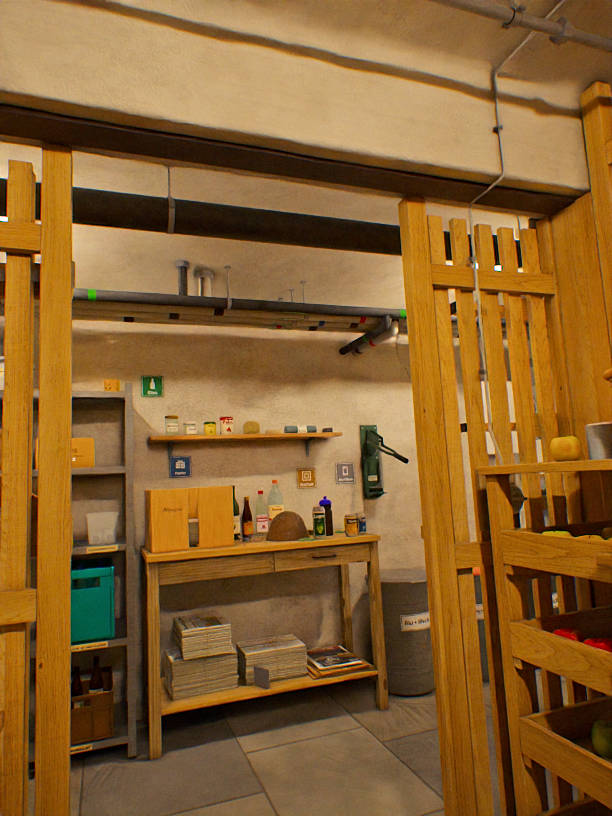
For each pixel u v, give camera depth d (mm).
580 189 1555
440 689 1372
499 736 1416
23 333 1166
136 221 1718
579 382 1584
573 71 1497
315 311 2865
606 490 1447
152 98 1156
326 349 3532
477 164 1425
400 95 1370
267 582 3200
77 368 3007
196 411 3196
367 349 3429
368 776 2217
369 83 1349
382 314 2995
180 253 2590
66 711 1073
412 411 3688
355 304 3282
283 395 3394
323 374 3506
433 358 1473
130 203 1694
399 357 3712
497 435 1549
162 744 2581
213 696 2613
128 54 1146
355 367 3591
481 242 1618
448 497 1429
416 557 3553
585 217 1563
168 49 1178
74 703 2649
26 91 1070
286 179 1427
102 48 1131
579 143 1570
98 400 2828
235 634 3102
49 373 1146
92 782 2277
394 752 2398
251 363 3355
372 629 2907
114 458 3012
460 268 1546
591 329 1545
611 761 1151
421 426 1424
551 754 1143
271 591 3204
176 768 2356
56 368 1152
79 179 1921
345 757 2377
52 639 1081
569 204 1609
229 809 2041
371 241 1985
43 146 1205
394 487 3565
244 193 2052
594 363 1536
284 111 1251
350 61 1341
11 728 1062
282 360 3423
